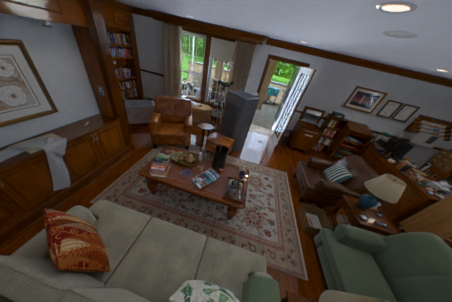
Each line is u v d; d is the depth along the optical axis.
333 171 2.612
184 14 2.929
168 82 4.374
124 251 1.254
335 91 3.664
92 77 2.093
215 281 1.193
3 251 1.436
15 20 1.377
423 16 0.877
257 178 2.995
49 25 1.486
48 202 1.732
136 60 4.302
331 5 1.020
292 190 2.918
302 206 2.422
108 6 3.196
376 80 3.364
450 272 1.262
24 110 1.582
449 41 1.149
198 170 2.143
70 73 1.897
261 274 1.164
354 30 1.429
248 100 2.800
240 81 3.923
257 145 4.107
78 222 1.072
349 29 1.435
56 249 0.845
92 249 1.001
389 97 3.479
